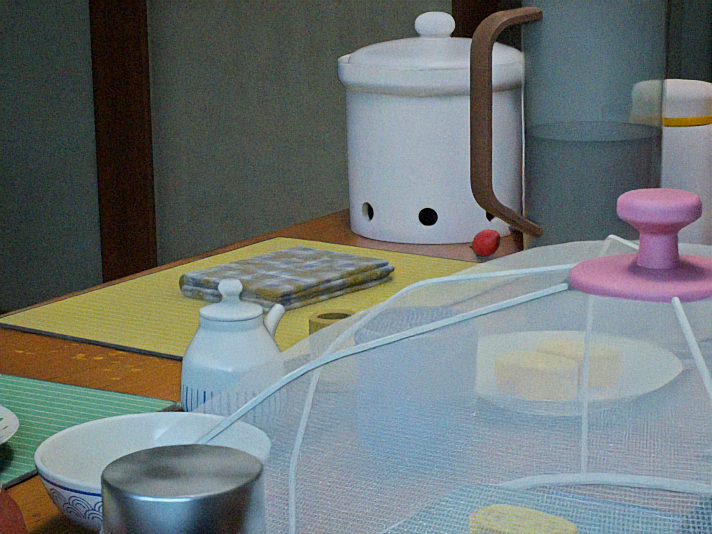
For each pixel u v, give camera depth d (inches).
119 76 140.87
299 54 132.82
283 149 135.37
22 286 153.66
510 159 60.87
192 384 38.48
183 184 141.48
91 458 35.46
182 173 141.31
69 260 149.98
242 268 53.55
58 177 148.79
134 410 41.95
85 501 32.22
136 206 142.58
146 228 142.45
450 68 58.64
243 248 59.63
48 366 46.23
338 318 43.24
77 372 45.63
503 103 60.06
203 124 139.16
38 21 146.57
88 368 45.98
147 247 142.79
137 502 16.31
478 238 57.54
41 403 42.62
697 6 168.42
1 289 155.15
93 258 148.42
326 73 131.81
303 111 133.64
